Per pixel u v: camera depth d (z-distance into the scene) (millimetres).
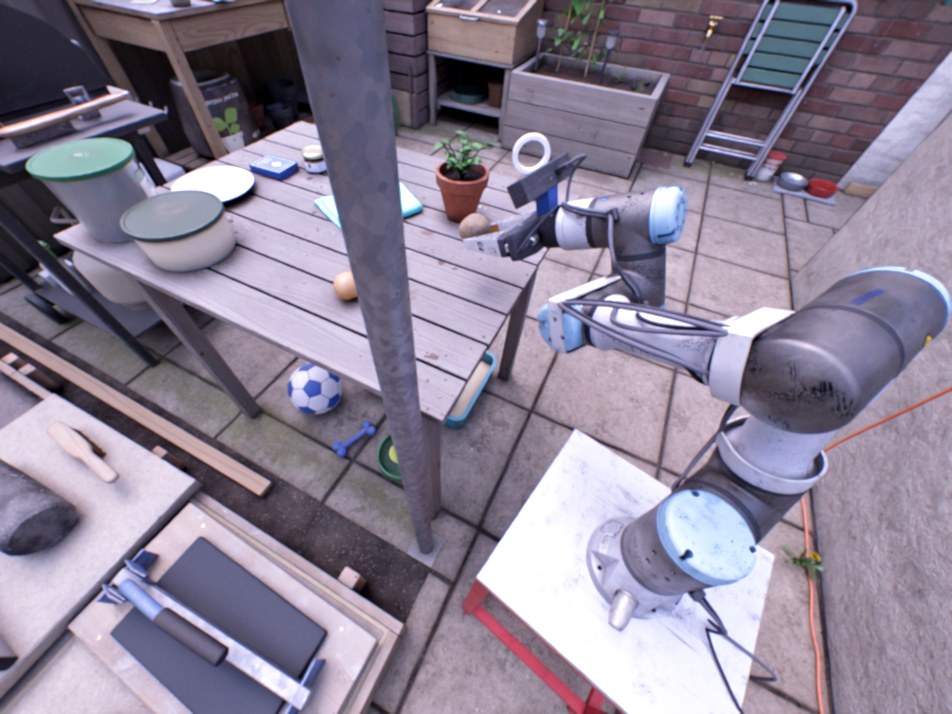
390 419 427
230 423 1276
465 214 767
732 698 447
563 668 896
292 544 1049
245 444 1225
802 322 262
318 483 1152
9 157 754
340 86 169
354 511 1104
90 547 861
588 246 474
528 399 1376
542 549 544
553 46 2675
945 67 1989
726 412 396
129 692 755
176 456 1197
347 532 1073
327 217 787
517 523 565
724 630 414
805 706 873
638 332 353
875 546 930
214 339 1499
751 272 1908
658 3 2298
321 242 731
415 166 951
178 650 754
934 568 793
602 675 458
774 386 254
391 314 287
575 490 600
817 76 2211
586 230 456
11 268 1340
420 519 749
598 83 2447
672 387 1439
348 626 804
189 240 621
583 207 442
